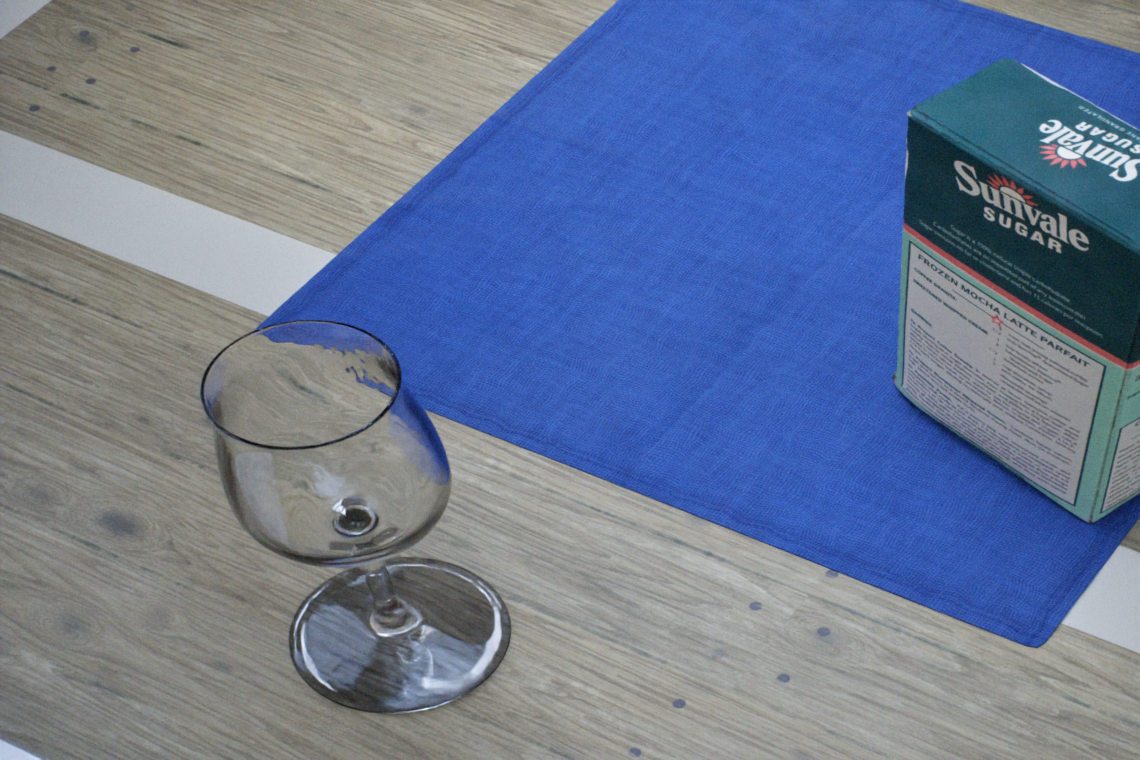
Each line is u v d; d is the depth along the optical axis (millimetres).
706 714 730
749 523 775
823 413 803
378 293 851
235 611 767
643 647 747
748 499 781
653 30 933
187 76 935
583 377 820
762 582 760
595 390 815
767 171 879
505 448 803
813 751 719
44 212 891
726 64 918
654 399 811
